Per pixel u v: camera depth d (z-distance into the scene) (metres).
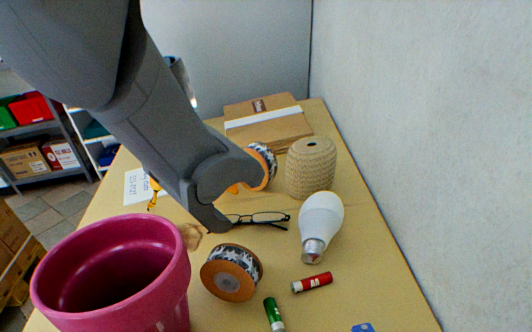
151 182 0.491
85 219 0.568
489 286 0.237
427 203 0.314
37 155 2.625
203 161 0.271
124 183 0.631
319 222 0.367
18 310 1.844
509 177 0.210
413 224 0.346
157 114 0.211
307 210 0.376
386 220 0.418
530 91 0.189
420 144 0.318
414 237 0.346
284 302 0.357
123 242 0.323
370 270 0.362
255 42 0.790
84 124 2.547
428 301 0.327
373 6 0.403
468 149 0.248
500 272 0.225
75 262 0.308
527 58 0.189
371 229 0.406
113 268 0.333
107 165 2.690
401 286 0.340
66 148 2.579
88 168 2.698
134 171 0.653
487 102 0.224
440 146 0.284
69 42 0.147
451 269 0.283
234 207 0.500
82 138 2.499
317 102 0.703
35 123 2.418
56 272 0.289
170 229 0.276
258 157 0.467
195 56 0.817
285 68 0.831
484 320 0.246
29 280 2.015
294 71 0.836
